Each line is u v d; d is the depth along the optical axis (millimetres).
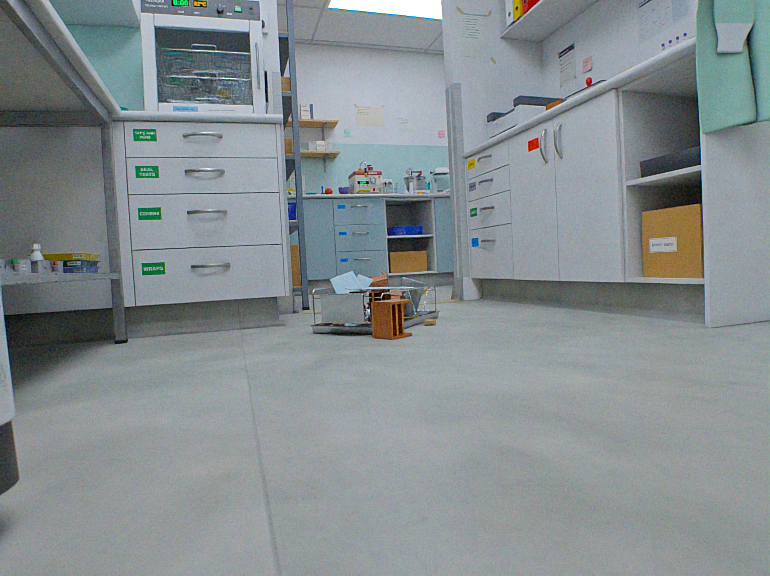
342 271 4415
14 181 1752
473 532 430
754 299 1500
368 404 851
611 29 2500
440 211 4676
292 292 2660
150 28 1973
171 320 1990
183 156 1924
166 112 1884
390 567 385
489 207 2666
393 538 427
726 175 1448
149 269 1901
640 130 1795
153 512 492
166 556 412
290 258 2652
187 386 1052
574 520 438
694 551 377
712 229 1436
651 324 1588
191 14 2034
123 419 825
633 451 583
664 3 2174
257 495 523
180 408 880
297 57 4819
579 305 2144
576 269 2047
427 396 883
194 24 2023
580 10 2666
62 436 745
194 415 833
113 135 1846
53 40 1186
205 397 952
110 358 1466
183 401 928
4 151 1739
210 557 409
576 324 1685
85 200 1826
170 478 575
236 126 1979
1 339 456
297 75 4825
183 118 1904
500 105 2998
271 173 2026
